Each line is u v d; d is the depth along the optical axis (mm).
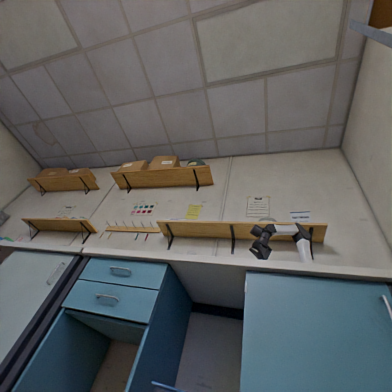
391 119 1410
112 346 1448
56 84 2626
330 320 781
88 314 1064
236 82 2154
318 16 1694
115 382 1294
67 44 2274
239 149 2683
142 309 985
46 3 2054
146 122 2710
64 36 2225
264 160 2552
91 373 1265
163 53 2121
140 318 957
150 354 942
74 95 2675
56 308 1099
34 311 1120
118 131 2907
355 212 1739
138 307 997
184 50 2063
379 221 1597
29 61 2502
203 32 1936
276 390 682
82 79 2504
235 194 2244
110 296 1034
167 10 1879
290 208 1932
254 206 2054
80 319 1156
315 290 865
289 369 711
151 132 2798
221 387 1159
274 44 1880
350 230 1636
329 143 2374
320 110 2160
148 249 1990
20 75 2654
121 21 2014
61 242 2367
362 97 1817
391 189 1432
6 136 3328
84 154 3362
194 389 1180
